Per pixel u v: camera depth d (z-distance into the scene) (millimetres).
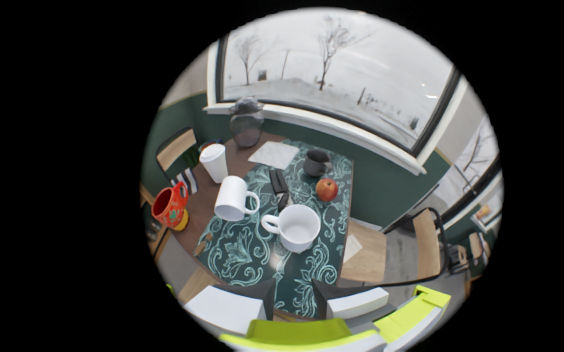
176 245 456
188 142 433
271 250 244
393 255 1051
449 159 468
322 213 351
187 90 353
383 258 571
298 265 238
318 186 345
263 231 269
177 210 146
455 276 815
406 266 970
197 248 161
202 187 280
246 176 364
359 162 717
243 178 355
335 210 370
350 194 437
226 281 155
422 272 302
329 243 294
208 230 211
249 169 392
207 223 223
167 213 109
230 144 463
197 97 463
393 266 960
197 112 587
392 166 667
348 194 430
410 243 1198
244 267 195
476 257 368
